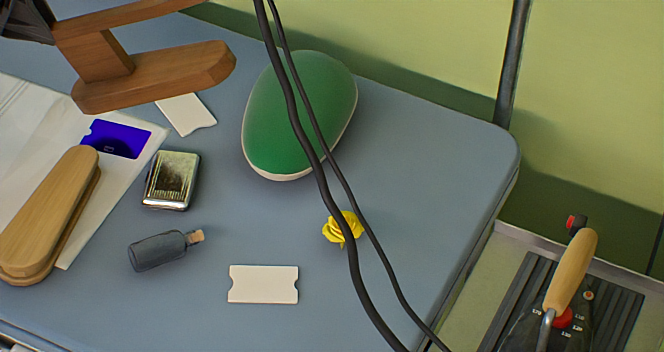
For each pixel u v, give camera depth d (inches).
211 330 66.28
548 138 84.37
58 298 67.33
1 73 79.33
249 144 73.00
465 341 67.67
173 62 70.59
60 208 69.51
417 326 67.02
